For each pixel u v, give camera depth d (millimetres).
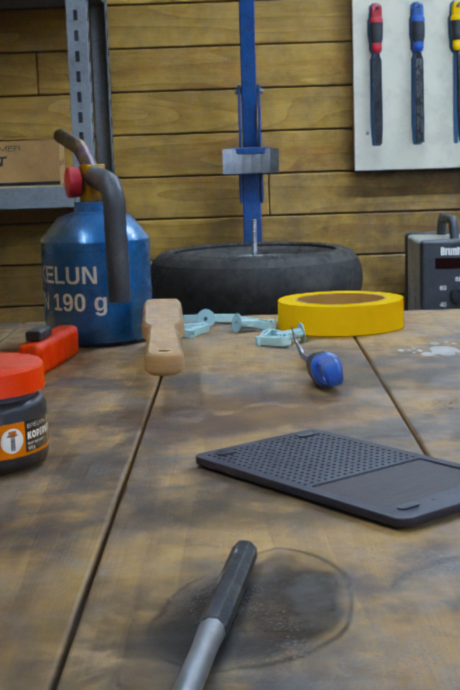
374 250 2713
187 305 2170
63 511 521
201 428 666
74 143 1012
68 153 2683
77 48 2252
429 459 565
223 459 578
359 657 362
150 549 467
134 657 366
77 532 491
